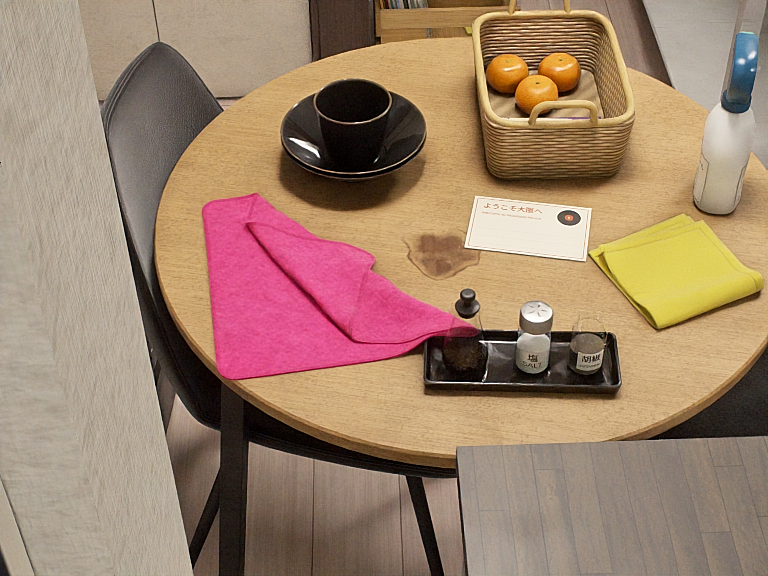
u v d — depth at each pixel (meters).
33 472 0.374
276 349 1.443
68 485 0.379
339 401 1.389
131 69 1.613
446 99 1.793
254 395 1.399
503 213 1.610
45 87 0.339
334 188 1.653
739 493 1.114
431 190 1.648
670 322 1.459
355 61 1.864
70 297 0.361
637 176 1.664
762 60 2.722
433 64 1.856
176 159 1.738
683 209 1.615
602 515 1.099
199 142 1.728
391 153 1.669
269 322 1.474
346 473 2.222
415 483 1.806
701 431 1.688
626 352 1.437
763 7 2.053
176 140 1.731
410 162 1.691
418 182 1.660
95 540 0.398
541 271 1.535
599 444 1.156
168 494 0.523
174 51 1.688
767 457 1.143
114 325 0.422
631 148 1.707
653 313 1.461
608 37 1.740
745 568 1.059
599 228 1.591
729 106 1.523
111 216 0.422
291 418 1.378
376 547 2.110
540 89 1.725
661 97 1.791
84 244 0.380
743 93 1.489
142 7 2.847
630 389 1.397
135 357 0.458
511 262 1.547
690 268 1.523
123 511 0.429
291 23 2.886
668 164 1.681
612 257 1.528
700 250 1.540
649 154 1.697
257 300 1.501
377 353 1.437
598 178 1.662
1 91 0.298
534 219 1.601
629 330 1.462
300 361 1.429
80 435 0.369
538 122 1.585
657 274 1.516
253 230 1.579
